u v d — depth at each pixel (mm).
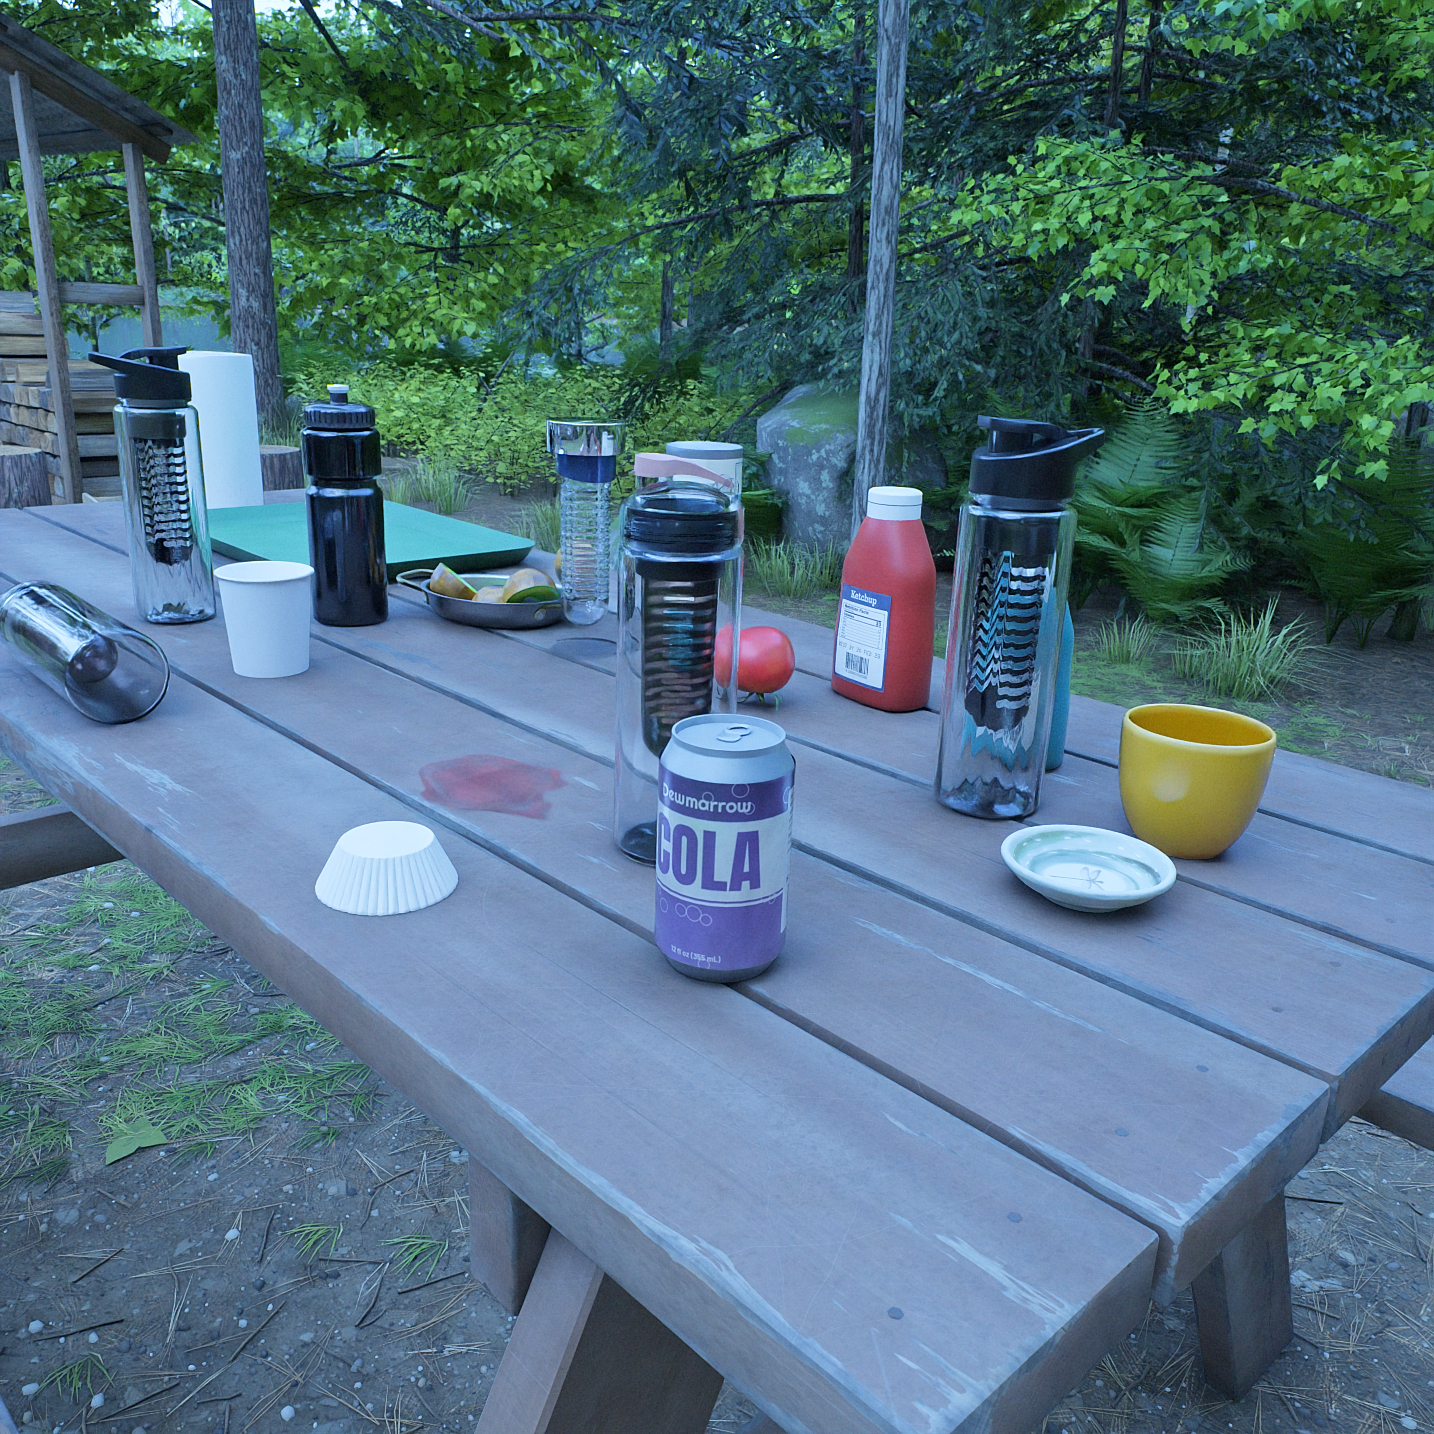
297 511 1787
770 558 5183
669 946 616
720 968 608
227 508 1725
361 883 675
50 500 4858
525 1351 564
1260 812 875
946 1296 429
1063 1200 478
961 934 678
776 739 609
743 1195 473
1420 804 893
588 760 911
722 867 591
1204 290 3915
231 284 8175
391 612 1307
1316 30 3953
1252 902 736
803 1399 409
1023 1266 444
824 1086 541
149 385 1154
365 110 9766
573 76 10351
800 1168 489
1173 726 825
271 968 669
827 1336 411
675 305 17316
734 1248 447
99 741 909
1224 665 3732
